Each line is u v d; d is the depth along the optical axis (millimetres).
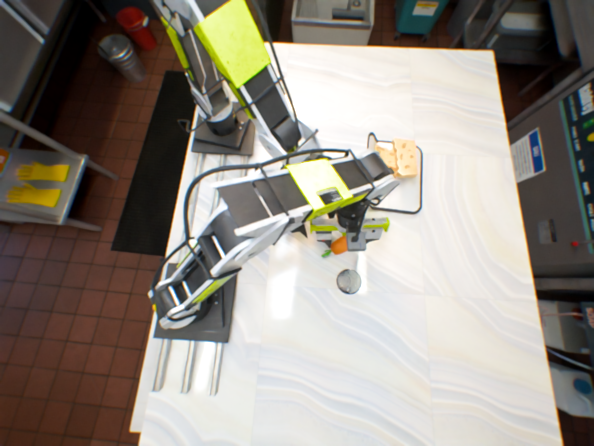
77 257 1433
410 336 543
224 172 647
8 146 1453
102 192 1537
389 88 715
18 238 1465
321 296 567
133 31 1666
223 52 279
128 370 1276
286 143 380
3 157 1273
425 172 645
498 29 1314
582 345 1058
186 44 344
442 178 640
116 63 1581
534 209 886
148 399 517
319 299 565
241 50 290
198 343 544
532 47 1404
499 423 499
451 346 537
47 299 1373
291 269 583
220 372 526
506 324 547
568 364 1262
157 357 519
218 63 290
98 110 1695
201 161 640
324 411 508
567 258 759
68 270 1413
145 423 506
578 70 807
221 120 576
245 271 583
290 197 245
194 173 629
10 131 1456
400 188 621
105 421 1219
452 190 631
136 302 1363
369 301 563
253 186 239
